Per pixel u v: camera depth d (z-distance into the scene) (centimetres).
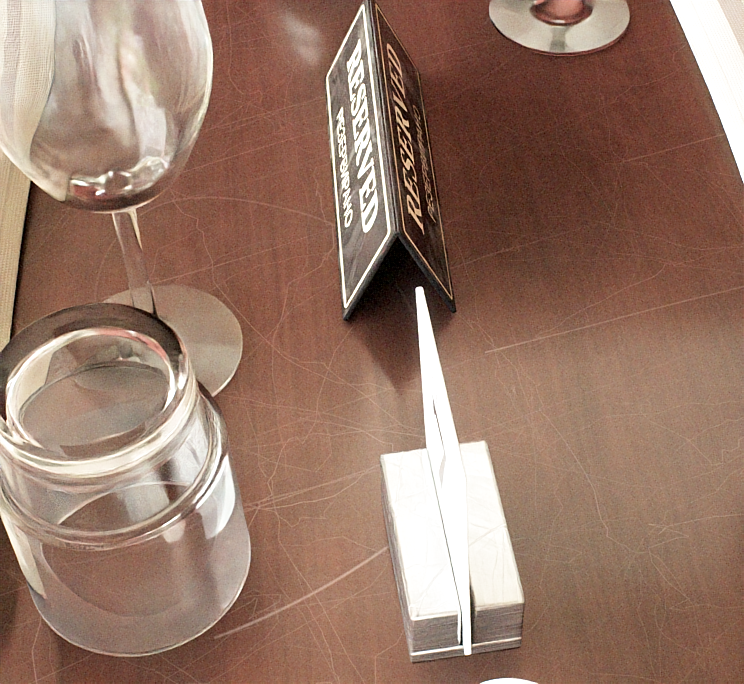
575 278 55.7
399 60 61.4
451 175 59.9
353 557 47.4
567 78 64.1
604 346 53.3
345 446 50.5
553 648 44.9
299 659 44.9
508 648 44.9
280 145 61.5
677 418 50.9
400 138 56.3
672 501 48.5
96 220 58.7
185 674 44.6
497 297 55.2
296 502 49.0
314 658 44.9
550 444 50.3
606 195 58.9
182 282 56.2
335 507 48.8
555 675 44.2
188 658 45.0
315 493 49.2
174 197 59.5
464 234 57.5
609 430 50.7
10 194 59.2
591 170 59.9
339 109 60.9
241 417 51.5
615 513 48.3
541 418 51.1
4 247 57.1
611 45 65.7
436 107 62.9
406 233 51.8
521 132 61.7
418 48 65.9
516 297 55.1
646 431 50.6
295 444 50.7
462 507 38.1
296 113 62.9
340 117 60.5
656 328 53.9
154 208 59.1
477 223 57.9
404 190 53.8
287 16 67.9
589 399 51.6
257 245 57.4
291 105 63.3
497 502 45.4
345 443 50.6
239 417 51.6
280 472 49.9
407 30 66.9
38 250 57.6
